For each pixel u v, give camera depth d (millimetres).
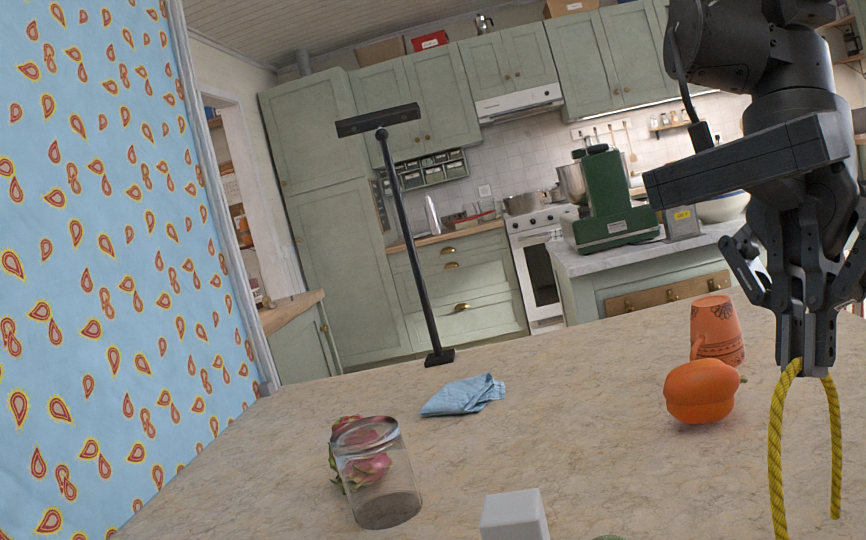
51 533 559
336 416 967
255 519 649
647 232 1688
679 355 825
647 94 3565
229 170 4340
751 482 463
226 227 1172
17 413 565
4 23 638
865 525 349
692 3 307
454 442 749
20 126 657
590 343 1005
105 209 821
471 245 3644
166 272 959
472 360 1096
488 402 855
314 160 3677
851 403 522
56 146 727
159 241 957
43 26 720
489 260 3637
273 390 1209
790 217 307
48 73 725
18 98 658
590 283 1671
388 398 998
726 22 297
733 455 517
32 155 674
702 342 724
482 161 4101
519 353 1062
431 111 3771
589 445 638
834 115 229
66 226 724
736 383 562
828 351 279
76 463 637
